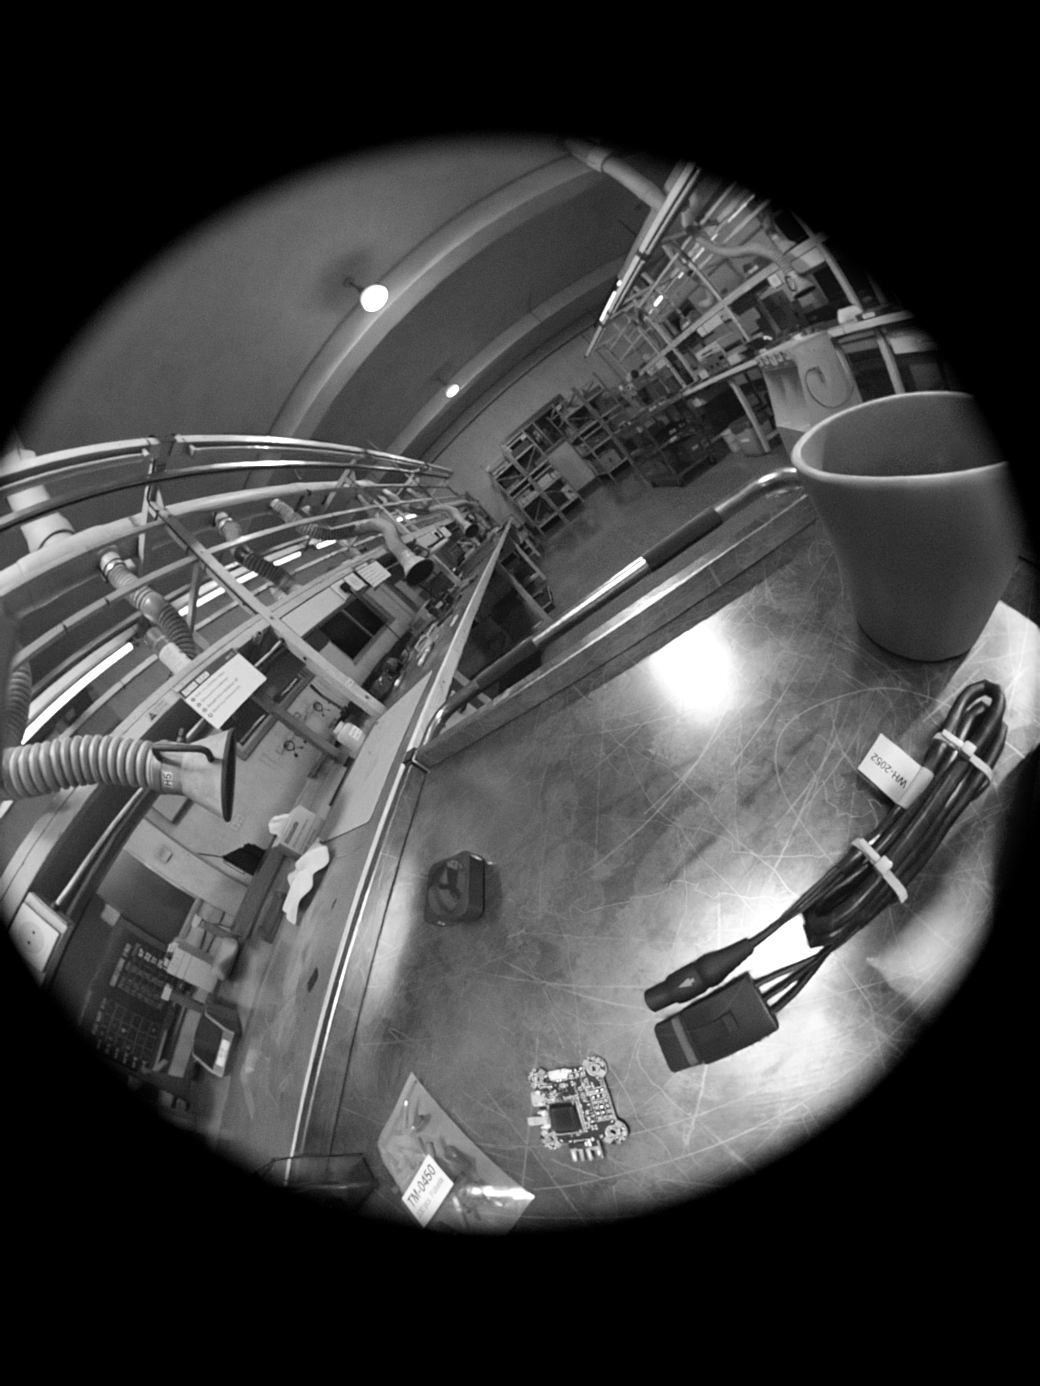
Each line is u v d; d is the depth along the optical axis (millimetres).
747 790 104
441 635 1014
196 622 2489
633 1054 55
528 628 2348
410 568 1289
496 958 130
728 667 151
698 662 172
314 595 924
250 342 852
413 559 1316
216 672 527
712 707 145
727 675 148
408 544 1877
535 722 269
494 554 1742
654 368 2108
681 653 188
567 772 200
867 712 72
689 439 2011
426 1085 76
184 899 1271
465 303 1876
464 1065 82
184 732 348
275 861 722
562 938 117
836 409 479
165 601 577
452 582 2097
